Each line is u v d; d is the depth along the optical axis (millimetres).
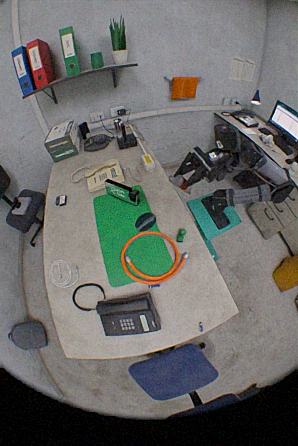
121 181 795
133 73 938
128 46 749
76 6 349
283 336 387
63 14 364
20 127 860
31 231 1318
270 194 436
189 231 607
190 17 606
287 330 418
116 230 619
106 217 662
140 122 1314
